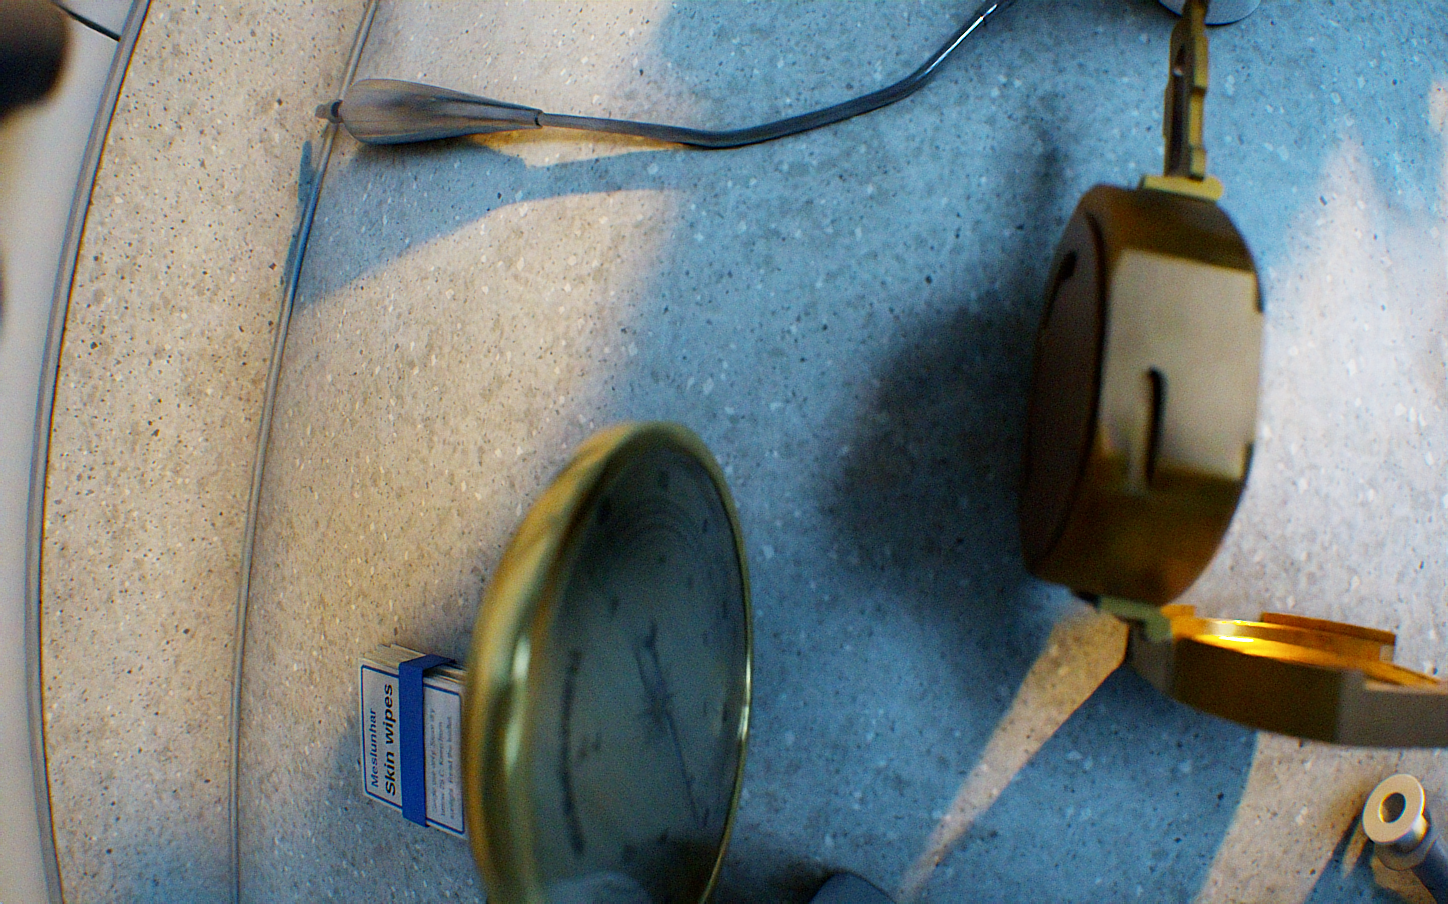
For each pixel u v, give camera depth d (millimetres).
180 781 227
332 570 232
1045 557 117
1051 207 152
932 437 161
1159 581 94
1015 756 151
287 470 244
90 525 177
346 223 237
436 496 213
